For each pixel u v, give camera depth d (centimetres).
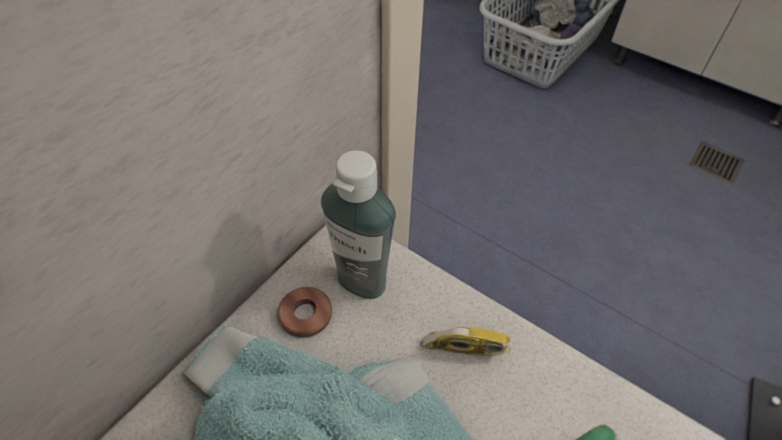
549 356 50.7
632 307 156.5
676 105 213.5
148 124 35.8
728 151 197.8
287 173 51.5
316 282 55.3
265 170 48.4
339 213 44.7
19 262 32.8
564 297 158.2
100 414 45.8
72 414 43.0
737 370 145.0
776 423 135.2
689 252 169.1
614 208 179.8
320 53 47.0
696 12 193.4
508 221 175.5
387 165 66.2
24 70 27.9
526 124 205.0
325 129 53.2
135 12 31.3
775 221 177.5
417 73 60.8
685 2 193.5
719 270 165.1
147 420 46.4
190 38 35.3
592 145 198.5
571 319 153.7
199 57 36.6
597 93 217.3
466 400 48.0
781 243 171.9
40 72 28.6
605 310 155.7
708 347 149.1
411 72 59.5
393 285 55.2
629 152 196.5
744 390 141.6
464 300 54.3
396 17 51.8
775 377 144.0
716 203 182.0
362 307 53.6
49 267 34.7
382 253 48.0
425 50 233.5
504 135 201.0
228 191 45.6
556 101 213.7
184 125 38.3
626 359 146.4
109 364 43.7
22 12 26.5
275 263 57.5
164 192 39.8
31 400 38.8
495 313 53.4
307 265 56.6
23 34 27.0
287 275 55.7
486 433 46.2
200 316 50.9
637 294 159.3
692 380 143.1
